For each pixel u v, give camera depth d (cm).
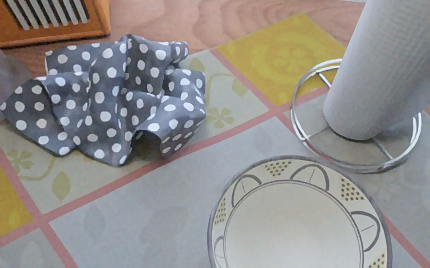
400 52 33.0
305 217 40.6
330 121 46.7
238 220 38.9
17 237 41.3
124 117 47.0
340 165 45.8
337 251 38.4
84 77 47.0
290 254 39.3
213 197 43.7
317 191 39.5
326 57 53.5
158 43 45.7
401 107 42.3
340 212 38.7
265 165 37.6
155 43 45.4
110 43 52.9
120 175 44.8
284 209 40.8
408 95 39.1
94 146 45.1
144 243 41.2
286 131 47.9
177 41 50.1
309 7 58.3
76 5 49.0
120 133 45.8
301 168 38.4
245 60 53.1
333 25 56.6
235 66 52.6
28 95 44.6
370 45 34.5
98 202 43.3
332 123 46.5
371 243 35.5
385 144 47.1
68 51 50.6
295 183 39.7
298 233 40.3
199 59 53.1
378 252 34.4
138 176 44.8
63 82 45.2
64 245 41.0
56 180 44.5
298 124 46.3
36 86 44.5
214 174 45.0
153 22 56.5
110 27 54.3
